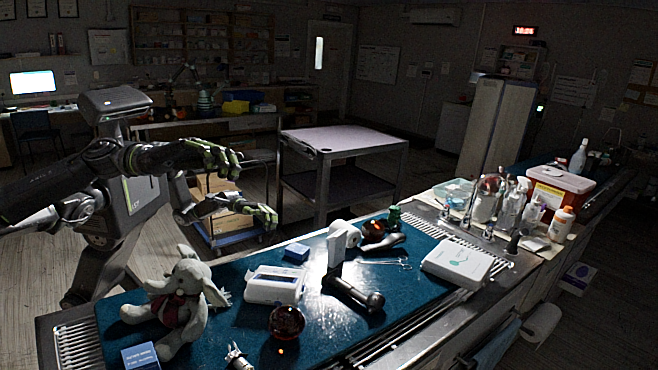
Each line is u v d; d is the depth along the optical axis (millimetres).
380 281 1022
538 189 1476
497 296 1010
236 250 2573
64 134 4419
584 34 3741
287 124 5997
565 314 2052
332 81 6952
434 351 832
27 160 4010
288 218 3089
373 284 1008
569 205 1374
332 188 2279
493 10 4553
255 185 3744
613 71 3595
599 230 3165
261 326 827
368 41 6559
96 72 4376
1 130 3469
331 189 2262
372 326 850
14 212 485
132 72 4664
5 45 3588
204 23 4796
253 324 832
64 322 793
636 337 1813
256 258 1095
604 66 3658
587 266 1817
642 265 2581
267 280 897
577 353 1738
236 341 776
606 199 1795
